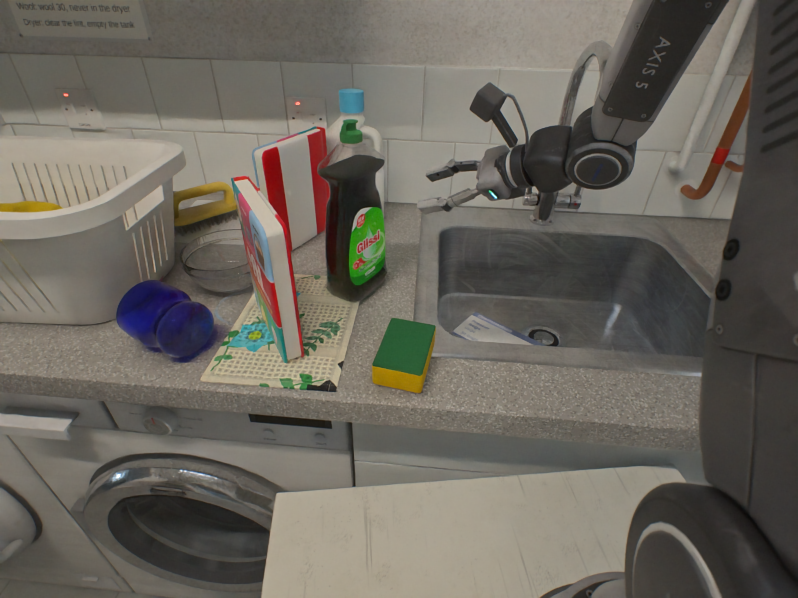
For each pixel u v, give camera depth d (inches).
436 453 24.69
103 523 30.83
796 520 4.68
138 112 37.62
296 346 21.86
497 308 37.81
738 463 5.60
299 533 19.56
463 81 33.90
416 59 33.63
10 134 39.86
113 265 23.15
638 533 7.14
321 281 28.79
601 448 23.12
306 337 24.04
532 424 20.15
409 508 20.60
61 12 33.84
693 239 35.05
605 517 20.40
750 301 5.54
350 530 19.70
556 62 32.89
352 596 17.54
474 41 32.58
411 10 31.82
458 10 31.56
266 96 35.88
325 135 31.51
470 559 18.77
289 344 21.55
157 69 35.44
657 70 11.81
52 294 22.85
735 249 5.99
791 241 5.09
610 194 37.99
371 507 20.61
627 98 12.78
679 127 34.39
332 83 34.85
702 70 32.33
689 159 34.19
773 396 5.10
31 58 35.84
